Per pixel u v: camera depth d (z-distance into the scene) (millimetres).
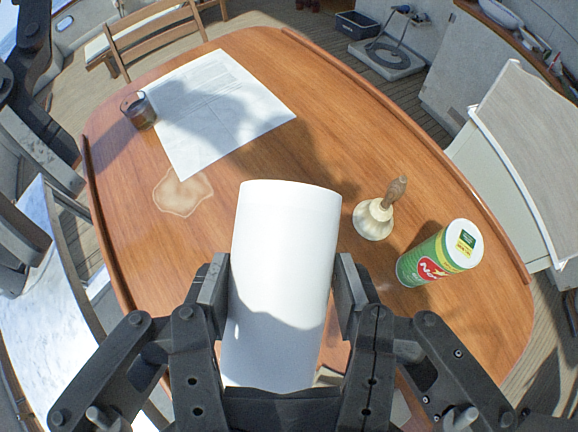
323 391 59
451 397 53
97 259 1233
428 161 518
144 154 554
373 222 432
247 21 2030
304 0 2220
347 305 94
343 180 506
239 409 53
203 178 520
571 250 330
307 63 645
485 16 639
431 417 59
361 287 96
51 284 417
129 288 444
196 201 502
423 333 71
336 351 396
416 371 76
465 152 653
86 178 518
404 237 460
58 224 518
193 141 556
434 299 415
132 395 62
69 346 369
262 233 103
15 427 402
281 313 100
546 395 732
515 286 404
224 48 697
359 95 593
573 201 303
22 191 1472
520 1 545
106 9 2207
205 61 674
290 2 2201
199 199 504
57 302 403
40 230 58
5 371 564
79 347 370
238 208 117
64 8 1663
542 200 409
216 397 50
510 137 453
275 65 646
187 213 494
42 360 350
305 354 103
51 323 385
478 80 942
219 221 485
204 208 496
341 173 512
